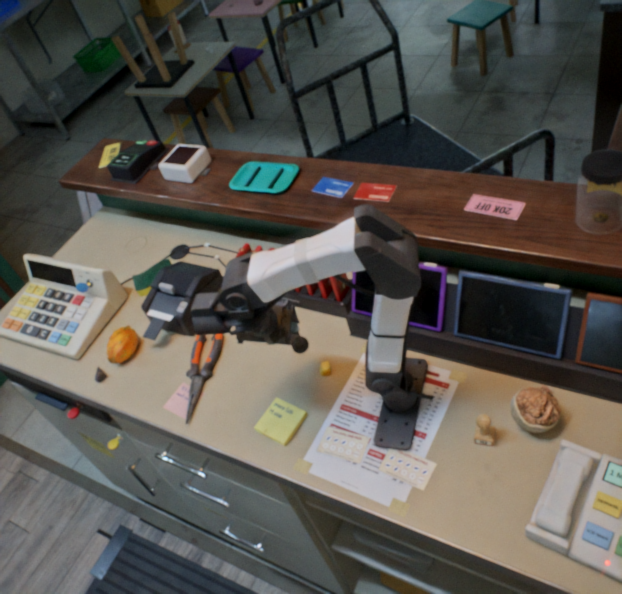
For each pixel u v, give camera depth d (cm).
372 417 117.6
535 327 110.0
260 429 120.8
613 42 201.5
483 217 123.4
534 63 358.5
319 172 148.3
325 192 142.1
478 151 315.5
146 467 173.6
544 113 323.3
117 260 172.8
